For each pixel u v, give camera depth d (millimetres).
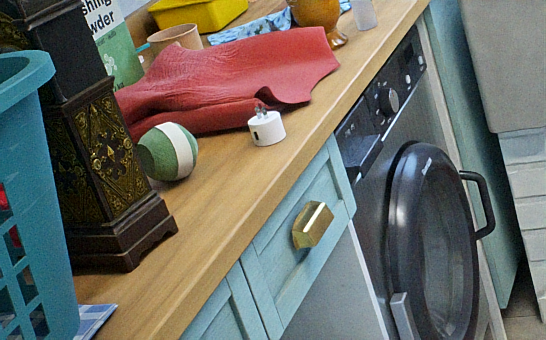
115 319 1002
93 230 1099
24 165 884
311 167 1396
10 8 1000
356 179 1643
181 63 1642
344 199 1493
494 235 2303
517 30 2055
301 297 1315
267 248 1258
